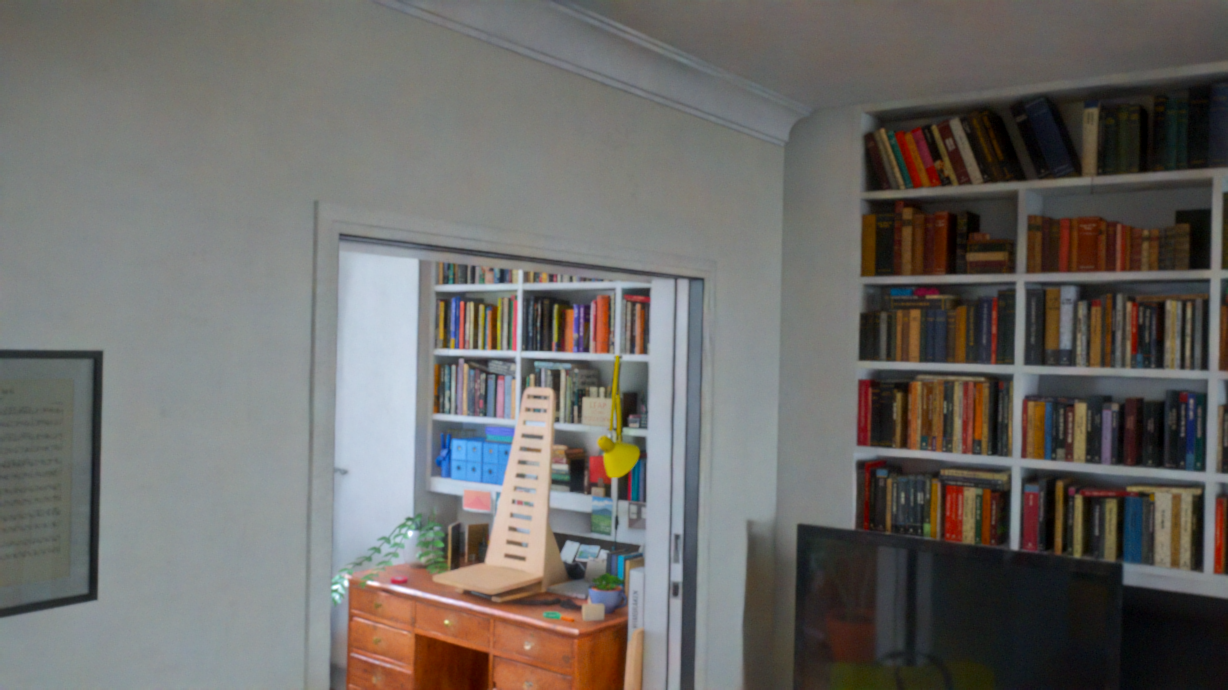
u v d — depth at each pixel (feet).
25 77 6.205
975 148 12.501
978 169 12.479
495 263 10.785
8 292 6.152
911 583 11.825
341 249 9.520
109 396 6.649
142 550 6.844
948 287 13.370
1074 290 11.924
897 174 13.038
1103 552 11.673
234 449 7.374
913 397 12.896
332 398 8.011
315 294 7.854
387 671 15.363
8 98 6.132
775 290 13.770
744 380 13.157
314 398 7.852
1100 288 12.355
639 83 11.045
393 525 17.547
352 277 18.091
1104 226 11.684
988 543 12.380
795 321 13.754
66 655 6.463
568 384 15.883
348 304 18.134
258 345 7.514
